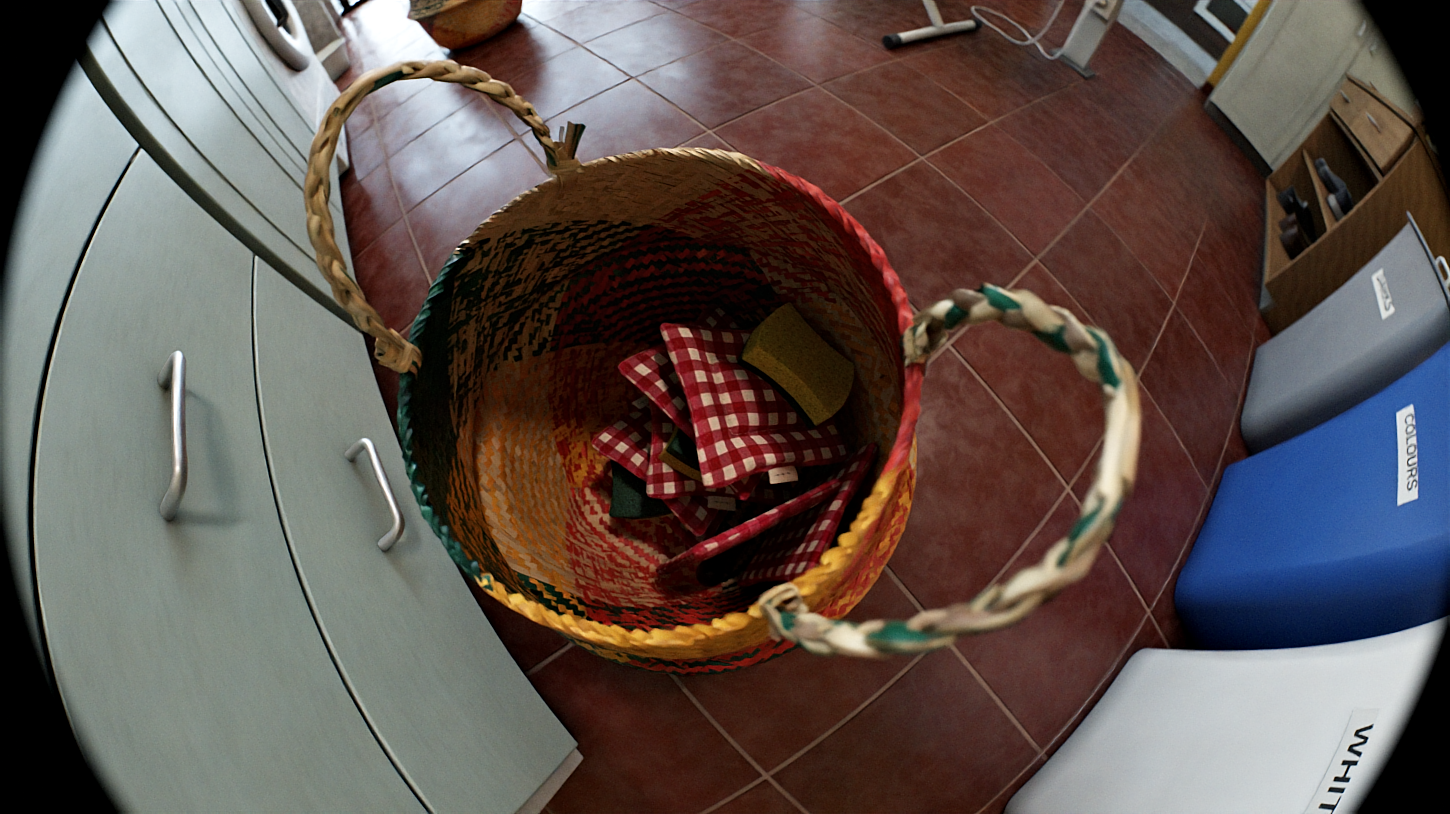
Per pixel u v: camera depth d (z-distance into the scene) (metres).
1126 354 0.543
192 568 0.094
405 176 0.673
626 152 0.656
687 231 0.349
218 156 0.202
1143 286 0.587
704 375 0.326
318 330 0.340
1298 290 0.449
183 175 0.146
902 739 0.396
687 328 0.335
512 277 0.288
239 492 0.154
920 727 0.400
